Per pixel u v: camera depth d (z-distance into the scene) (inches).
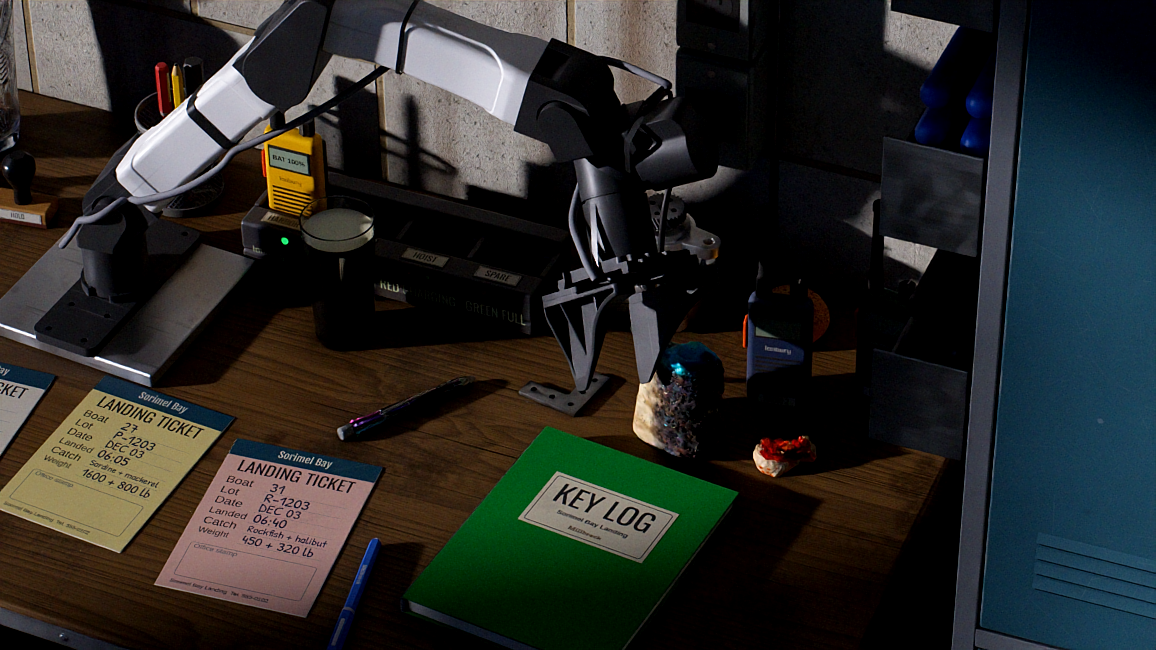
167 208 122.61
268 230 119.32
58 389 114.15
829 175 118.86
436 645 104.98
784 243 121.27
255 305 118.78
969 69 97.19
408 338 117.77
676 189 121.46
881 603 108.39
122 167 113.25
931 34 114.06
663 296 110.75
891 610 111.16
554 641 104.45
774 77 116.59
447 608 105.37
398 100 123.34
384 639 105.04
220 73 110.98
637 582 106.97
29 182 121.03
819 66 116.31
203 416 113.44
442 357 117.01
